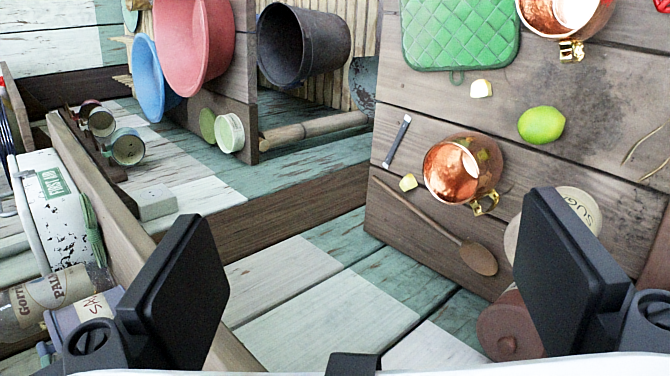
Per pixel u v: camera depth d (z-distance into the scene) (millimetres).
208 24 857
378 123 691
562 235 79
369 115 1012
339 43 1361
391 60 630
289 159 1143
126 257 351
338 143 1286
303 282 660
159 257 89
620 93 400
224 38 911
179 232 98
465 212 609
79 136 1185
